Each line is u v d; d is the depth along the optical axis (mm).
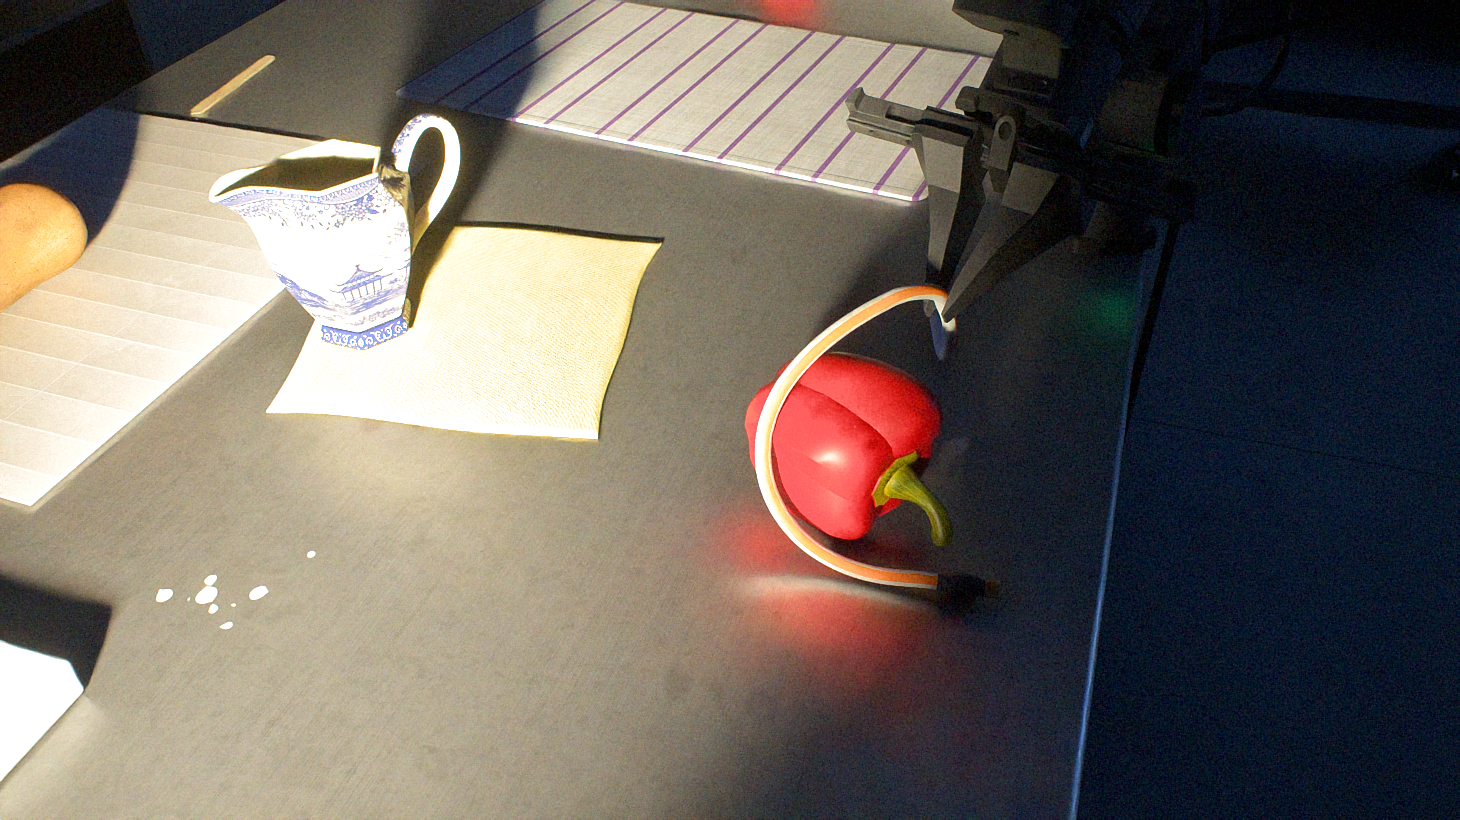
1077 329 663
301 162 632
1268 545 1768
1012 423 599
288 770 445
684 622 499
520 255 735
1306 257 2405
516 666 482
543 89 930
